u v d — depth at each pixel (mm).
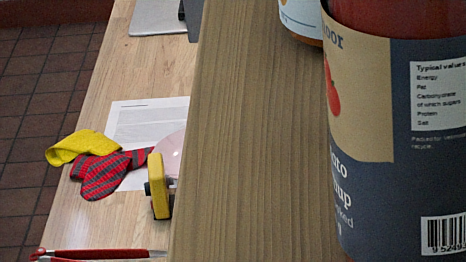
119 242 1697
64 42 4362
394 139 352
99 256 1652
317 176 475
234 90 545
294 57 568
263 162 488
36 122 3851
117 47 2260
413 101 342
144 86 2109
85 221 1754
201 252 438
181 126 1969
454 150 351
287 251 433
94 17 4484
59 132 3777
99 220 1752
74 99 3962
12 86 4095
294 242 437
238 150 498
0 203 3448
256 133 509
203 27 608
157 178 1688
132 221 1740
